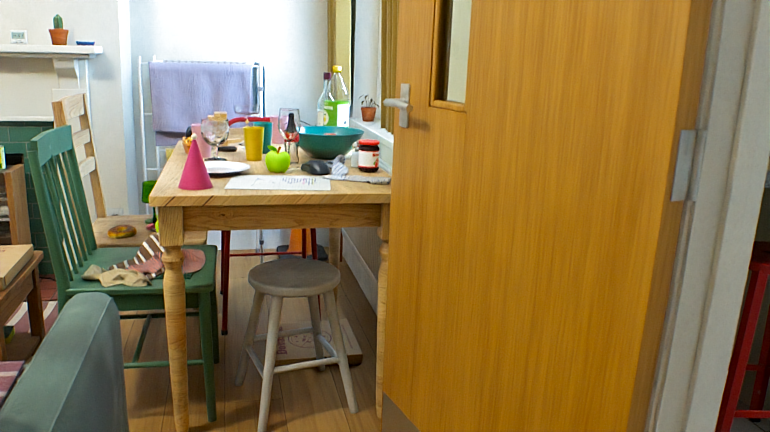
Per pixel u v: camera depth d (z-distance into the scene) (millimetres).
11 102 2835
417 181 1503
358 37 3253
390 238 1659
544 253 1102
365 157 2060
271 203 1711
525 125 1123
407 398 1636
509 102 1160
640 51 878
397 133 1579
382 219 1821
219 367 2283
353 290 3095
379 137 2658
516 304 1185
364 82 3319
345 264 3472
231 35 3362
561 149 1043
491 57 1200
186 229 1713
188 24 3296
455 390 1411
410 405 1623
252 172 2000
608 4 925
